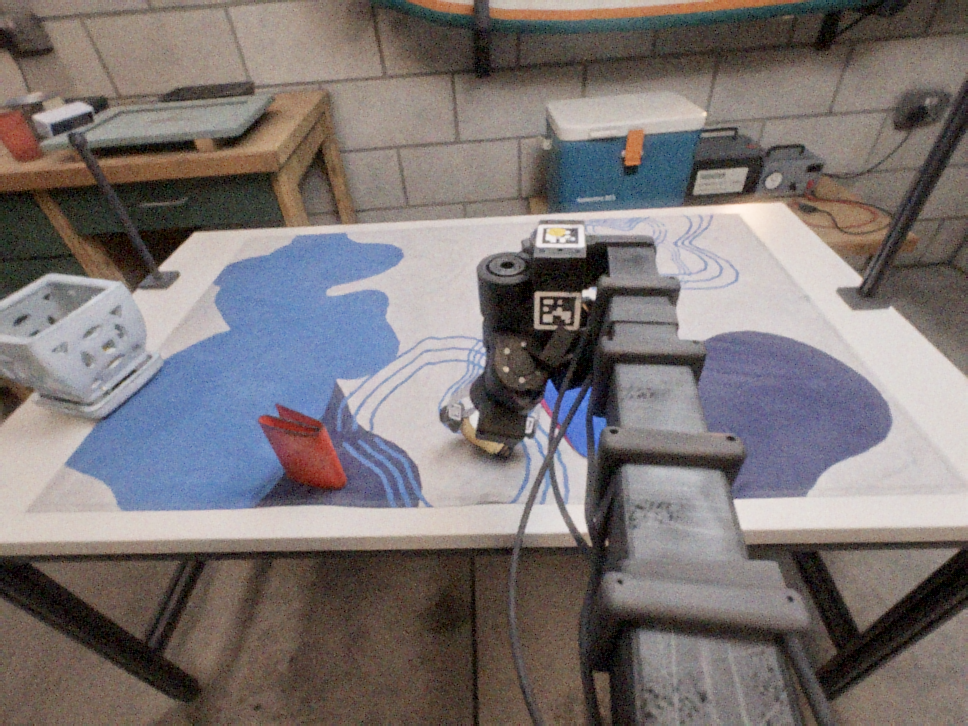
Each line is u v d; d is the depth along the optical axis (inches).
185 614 48.97
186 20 59.67
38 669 45.96
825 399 26.89
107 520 23.93
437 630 46.38
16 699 44.19
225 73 63.52
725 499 6.99
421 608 47.99
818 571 40.08
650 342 9.40
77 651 46.96
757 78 66.33
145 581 51.83
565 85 66.00
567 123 53.74
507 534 22.15
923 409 25.99
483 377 16.59
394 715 41.50
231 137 50.57
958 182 77.28
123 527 23.57
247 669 44.86
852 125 70.89
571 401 27.49
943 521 21.27
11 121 46.87
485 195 75.66
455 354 31.72
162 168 46.94
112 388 30.45
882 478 23.00
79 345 26.40
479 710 41.38
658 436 7.59
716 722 5.01
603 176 56.83
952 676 41.14
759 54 64.46
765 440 25.06
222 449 26.86
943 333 73.39
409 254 42.16
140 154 48.42
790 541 22.17
